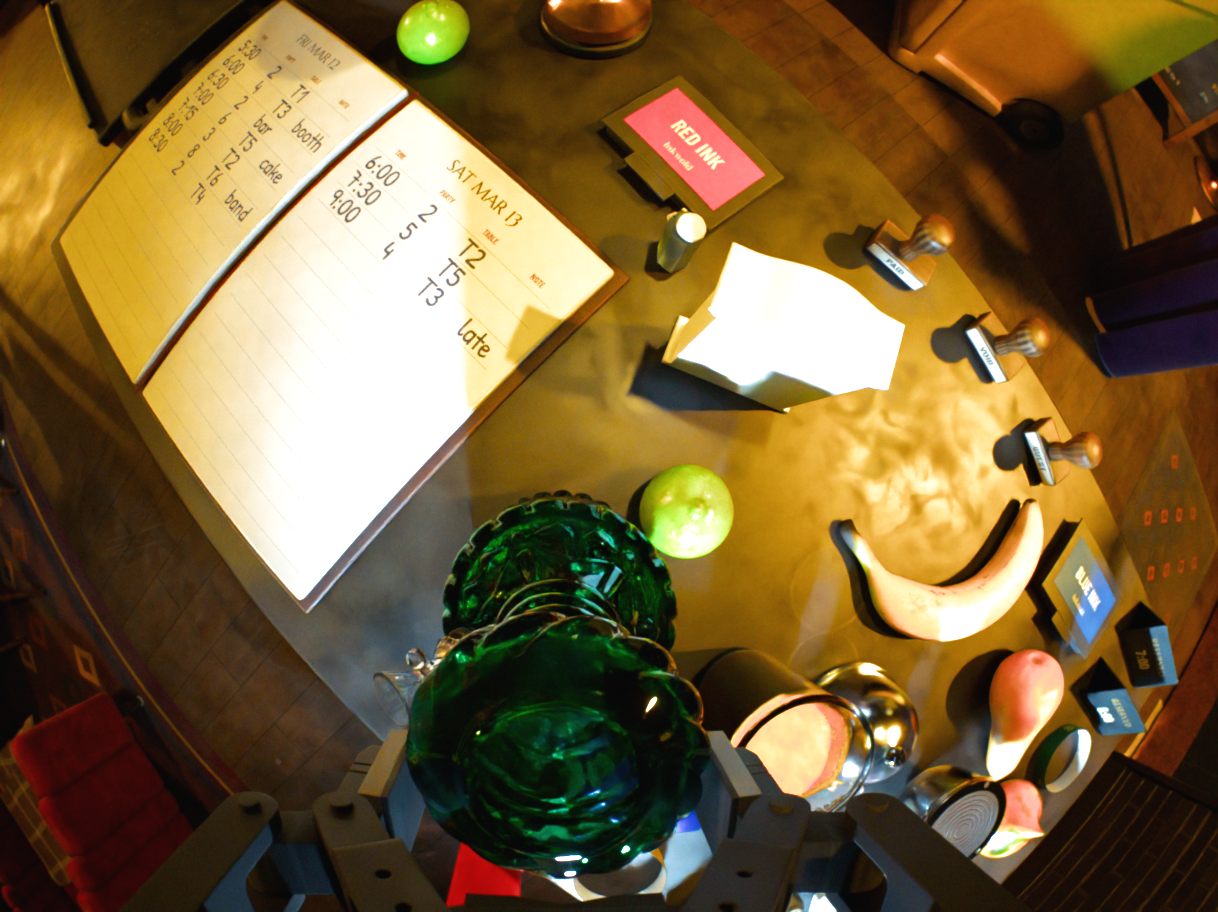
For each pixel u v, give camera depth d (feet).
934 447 1.369
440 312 1.221
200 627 4.048
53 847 2.452
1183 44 2.048
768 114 1.332
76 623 3.887
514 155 1.281
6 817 2.371
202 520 1.220
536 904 0.260
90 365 3.918
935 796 1.138
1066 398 4.695
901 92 4.547
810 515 1.341
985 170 4.623
